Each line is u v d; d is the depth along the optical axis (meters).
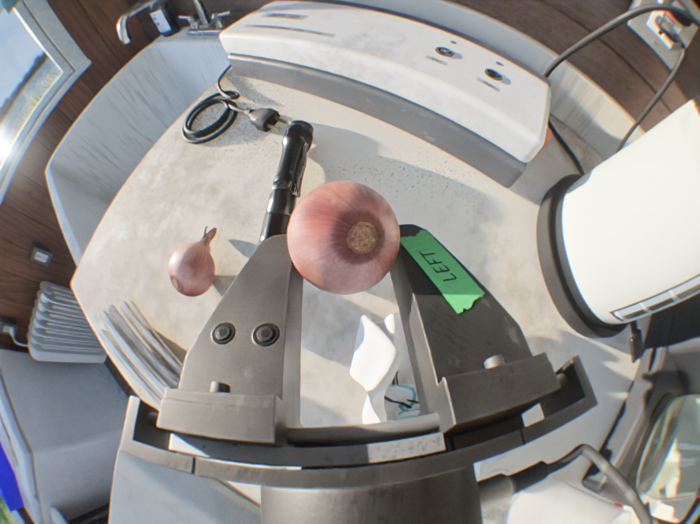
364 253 0.090
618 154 0.123
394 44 0.192
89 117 0.449
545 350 0.193
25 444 0.221
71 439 0.460
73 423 0.535
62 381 0.651
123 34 0.250
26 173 0.419
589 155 0.243
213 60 0.470
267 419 0.055
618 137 0.193
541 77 0.193
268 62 0.251
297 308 0.106
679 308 0.125
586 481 0.130
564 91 0.214
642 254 0.099
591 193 0.150
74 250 0.299
